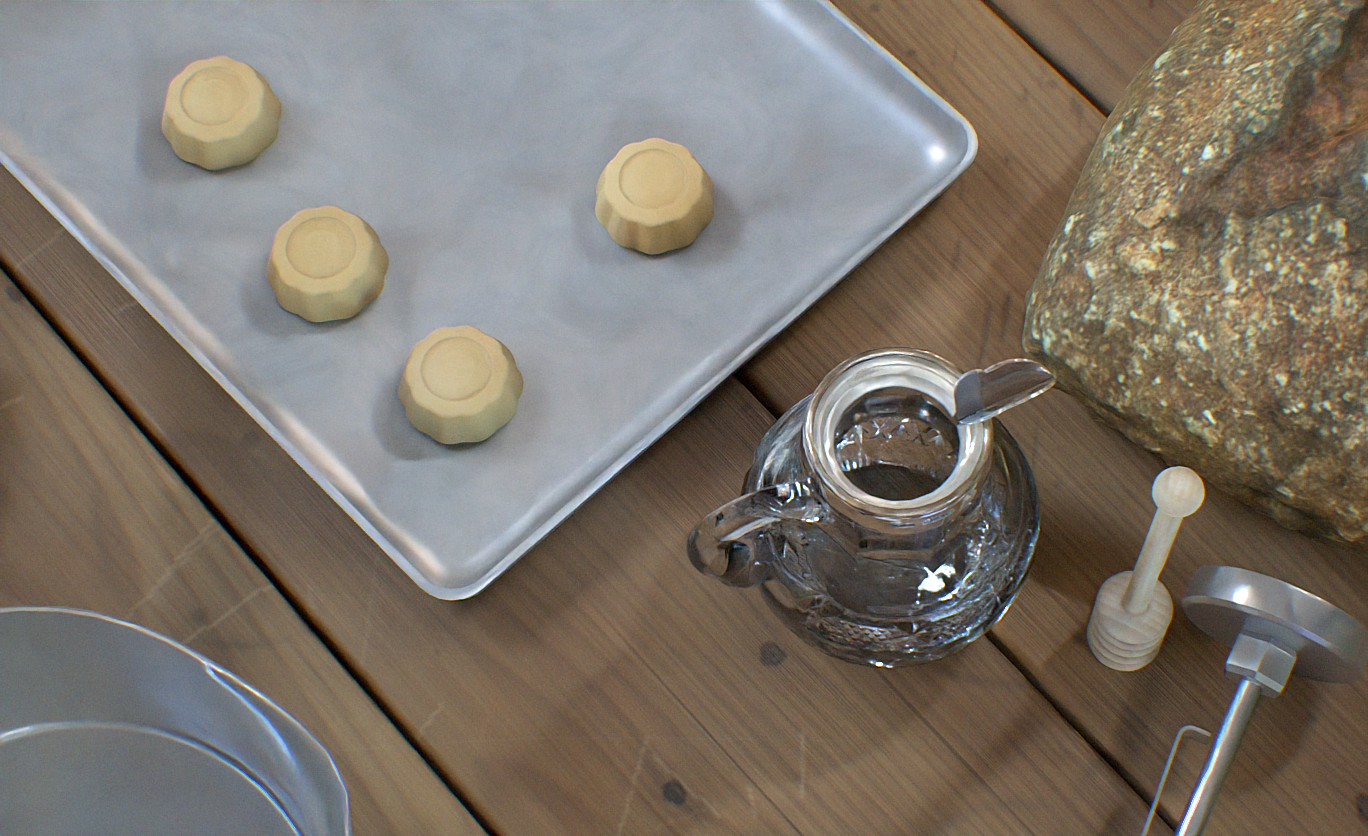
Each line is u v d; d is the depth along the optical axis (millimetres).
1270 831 773
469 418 810
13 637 731
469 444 820
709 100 864
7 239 854
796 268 840
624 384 826
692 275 840
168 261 845
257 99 851
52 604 807
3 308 845
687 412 814
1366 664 792
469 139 860
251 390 825
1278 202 763
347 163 857
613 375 827
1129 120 796
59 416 830
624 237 839
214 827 773
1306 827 774
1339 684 790
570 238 846
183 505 818
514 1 879
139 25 878
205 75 854
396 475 816
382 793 783
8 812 775
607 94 865
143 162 859
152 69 872
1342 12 777
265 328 836
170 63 873
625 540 811
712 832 776
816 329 837
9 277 871
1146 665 793
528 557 810
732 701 791
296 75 870
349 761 787
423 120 863
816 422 731
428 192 853
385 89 867
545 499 812
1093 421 823
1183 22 815
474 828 778
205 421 829
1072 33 875
